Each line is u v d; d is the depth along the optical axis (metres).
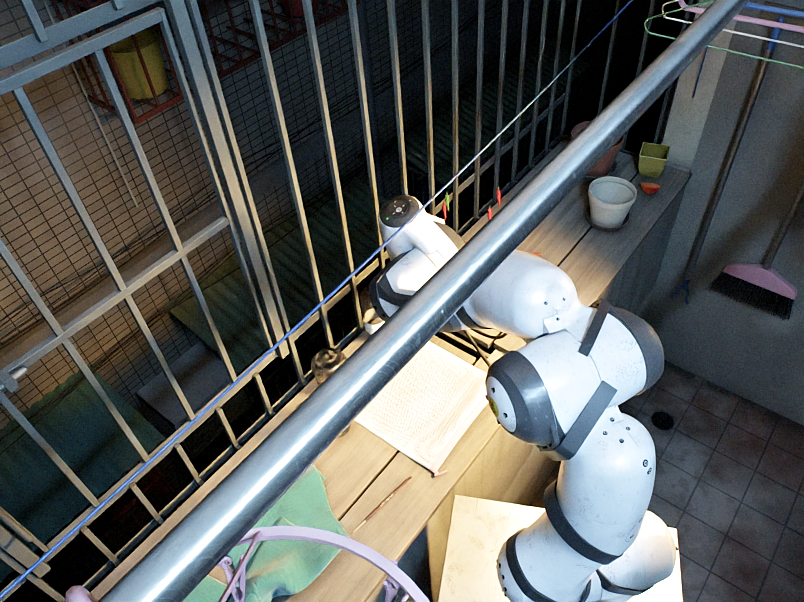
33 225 3.125
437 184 5.516
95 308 1.038
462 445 1.458
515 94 5.815
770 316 2.315
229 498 0.277
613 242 1.901
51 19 2.751
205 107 1.039
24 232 3.103
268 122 4.082
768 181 2.020
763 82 1.852
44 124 2.963
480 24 1.607
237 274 4.254
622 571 0.855
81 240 3.370
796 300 2.209
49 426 3.505
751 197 2.088
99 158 3.257
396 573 0.498
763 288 2.194
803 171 1.932
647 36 1.973
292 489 1.374
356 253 4.511
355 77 4.565
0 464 3.346
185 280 4.080
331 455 1.460
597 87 8.719
